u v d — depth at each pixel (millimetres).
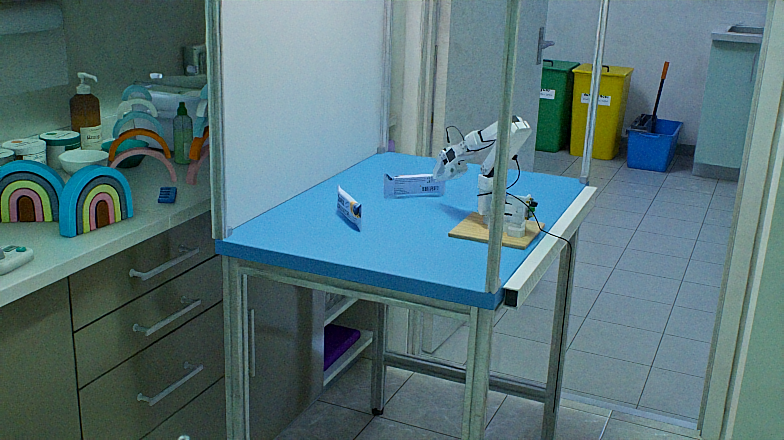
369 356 3141
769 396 1109
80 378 1692
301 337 2523
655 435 2737
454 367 2651
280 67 1962
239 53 1802
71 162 2001
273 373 2403
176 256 1911
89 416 1734
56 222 1764
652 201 5076
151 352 1886
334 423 2734
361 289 1741
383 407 2796
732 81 5318
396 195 2159
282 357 2436
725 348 2619
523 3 3364
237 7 1769
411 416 2789
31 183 1736
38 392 1592
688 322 3532
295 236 1858
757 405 1118
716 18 5808
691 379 3086
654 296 3769
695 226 4677
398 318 3054
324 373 2808
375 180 2275
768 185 2454
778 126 2401
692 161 5985
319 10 2086
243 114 1853
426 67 2803
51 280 1550
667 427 2783
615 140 5910
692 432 2761
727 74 5318
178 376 1993
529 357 3197
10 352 1514
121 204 1778
